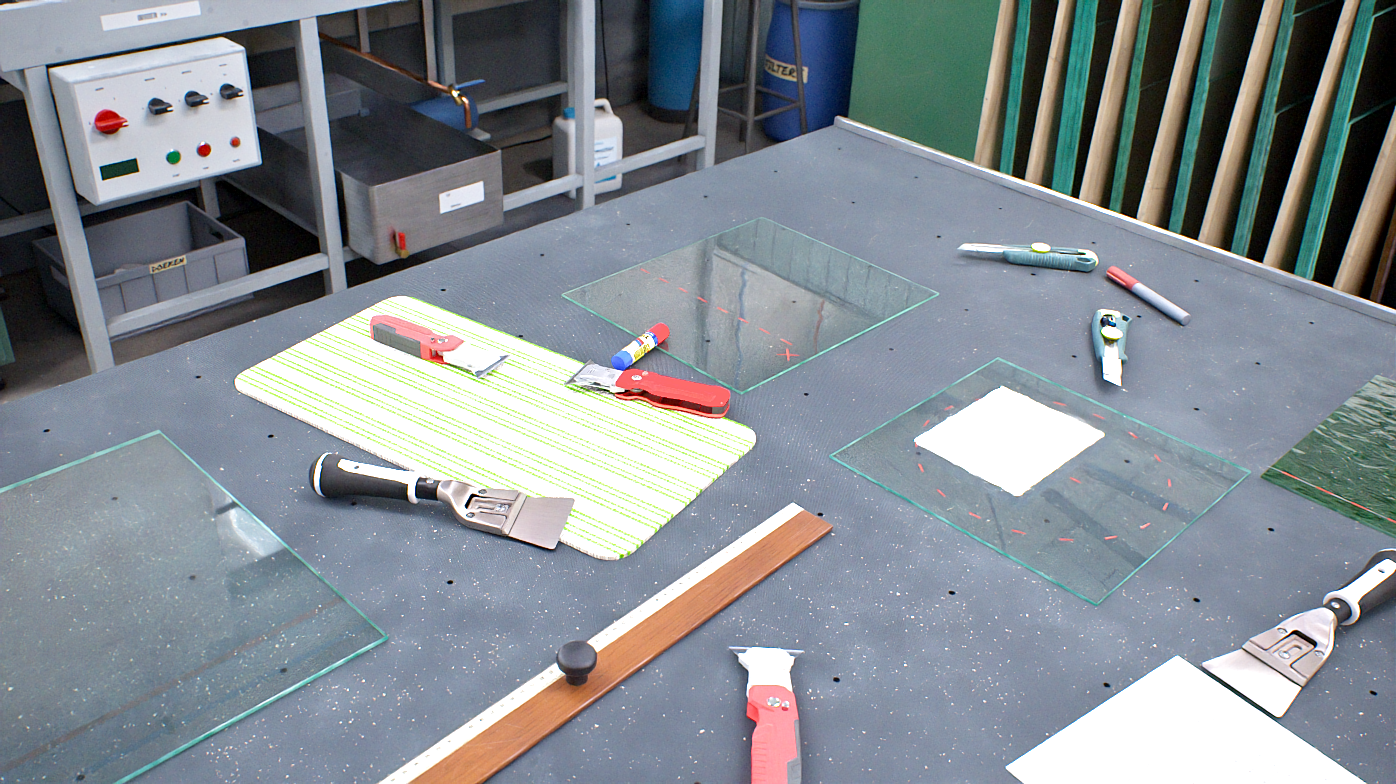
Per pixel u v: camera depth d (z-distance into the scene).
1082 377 1.437
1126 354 1.486
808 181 1.893
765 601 1.091
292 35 2.846
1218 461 1.303
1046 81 3.149
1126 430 1.340
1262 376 1.456
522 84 4.305
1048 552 1.165
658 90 4.491
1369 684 1.038
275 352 1.408
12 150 3.233
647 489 1.213
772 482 1.239
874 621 1.075
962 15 3.616
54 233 3.300
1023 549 1.167
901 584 1.118
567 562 1.124
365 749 0.934
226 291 2.934
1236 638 1.077
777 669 1.001
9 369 2.953
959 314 1.554
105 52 2.524
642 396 1.343
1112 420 1.362
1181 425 1.359
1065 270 1.671
